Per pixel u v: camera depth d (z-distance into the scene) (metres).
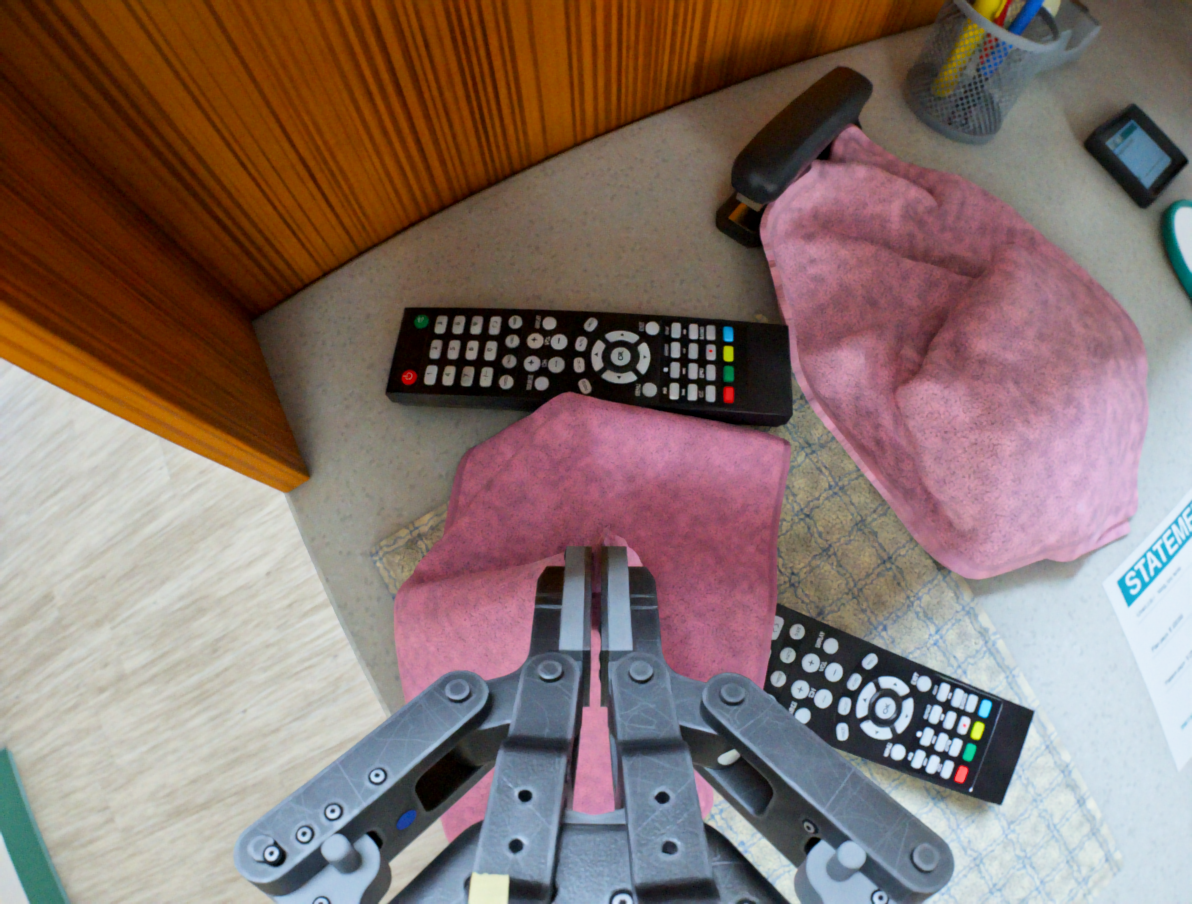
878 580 0.266
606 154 0.346
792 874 0.231
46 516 1.089
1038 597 0.261
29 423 1.160
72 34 0.139
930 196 0.300
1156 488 0.271
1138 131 0.341
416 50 0.236
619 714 0.107
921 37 0.376
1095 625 0.254
